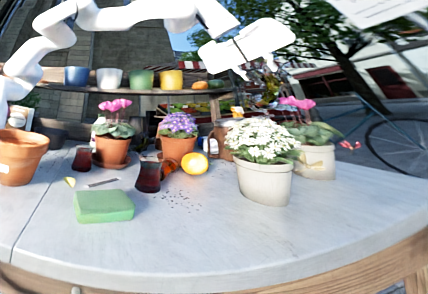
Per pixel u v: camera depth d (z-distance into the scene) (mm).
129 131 378
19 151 208
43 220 103
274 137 112
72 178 236
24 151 211
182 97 4894
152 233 74
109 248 59
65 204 146
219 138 302
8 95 421
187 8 237
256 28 167
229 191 120
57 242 68
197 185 167
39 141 307
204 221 75
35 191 177
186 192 152
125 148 352
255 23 165
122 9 366
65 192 184
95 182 230
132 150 470
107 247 61
